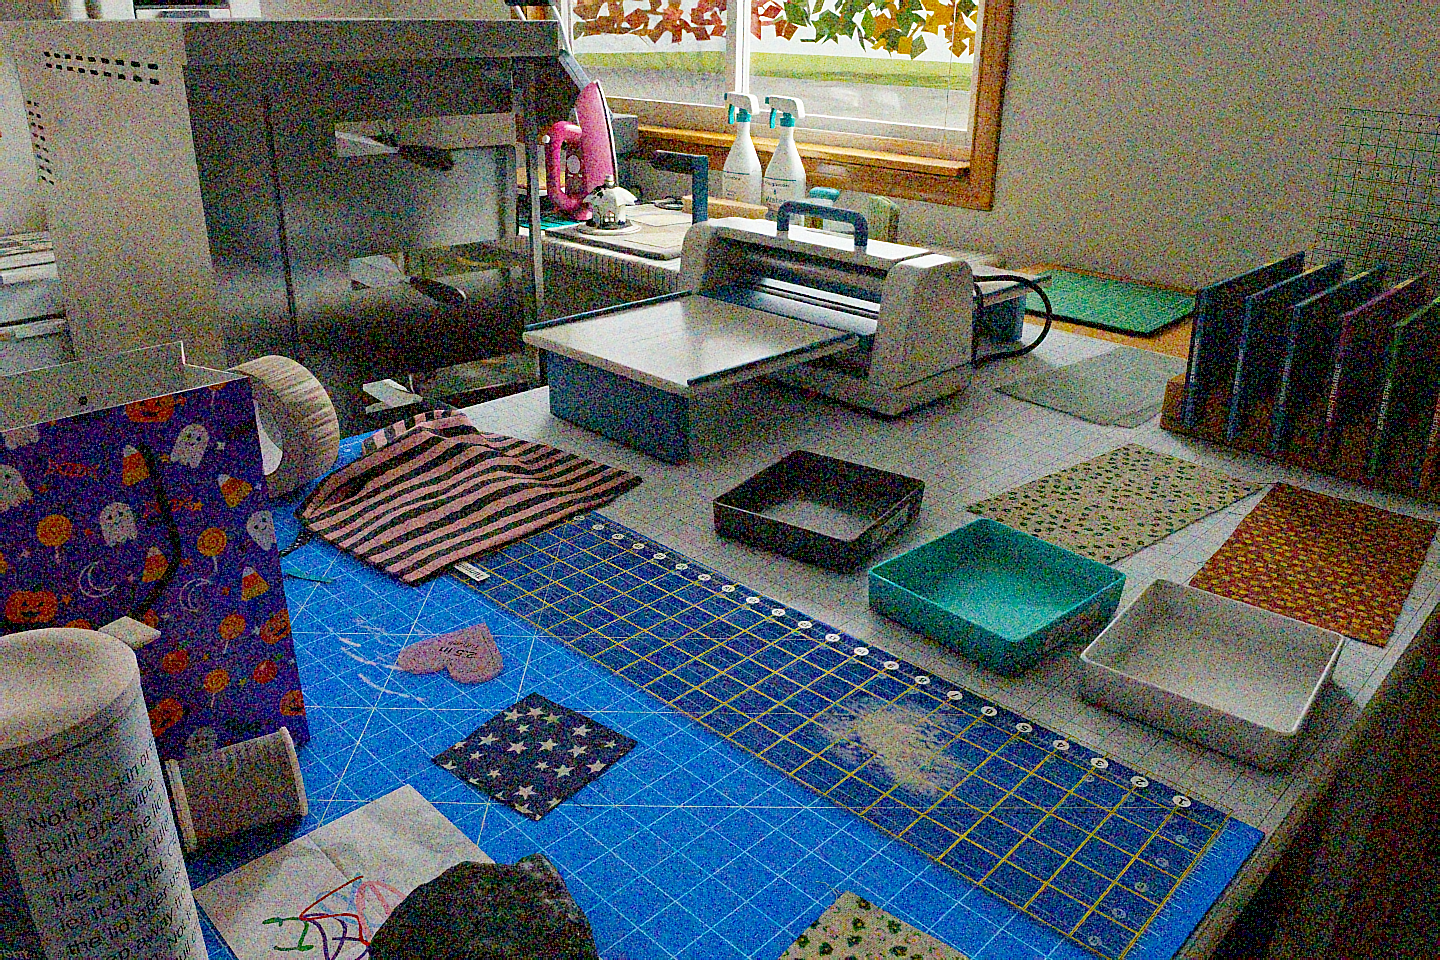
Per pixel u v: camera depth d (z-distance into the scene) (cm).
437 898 47.4
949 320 121.0
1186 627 79.7
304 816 59.5
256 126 130.3
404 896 54.1
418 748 65.3
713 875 56.0
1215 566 89.1
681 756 65.1
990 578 86.3
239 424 57.2
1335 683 73.5
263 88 129.4
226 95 126.9
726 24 258.5
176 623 57.6
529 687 71.5
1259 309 108.1
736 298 132.8
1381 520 97.9
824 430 117.3
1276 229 178.8
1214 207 184.9
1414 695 130.3
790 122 233.1
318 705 69.1
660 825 59.5
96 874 33.3
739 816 60.3
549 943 44.9
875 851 57.8
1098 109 194.6
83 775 32.2
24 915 32.6
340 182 139.3
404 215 146.4
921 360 119.3
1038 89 201.6
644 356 109.9
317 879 55.0
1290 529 96.0
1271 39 171.2
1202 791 63.0
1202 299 109.7
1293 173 174.5
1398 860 144.3
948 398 127.8
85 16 260.7
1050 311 141.8
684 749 65.7
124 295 172.5
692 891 55.0
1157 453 112.4
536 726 67.4
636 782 62.8
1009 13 200.2
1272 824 60.3
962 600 83.0
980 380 134.3
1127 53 188.1
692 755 65.2
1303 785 63.5
